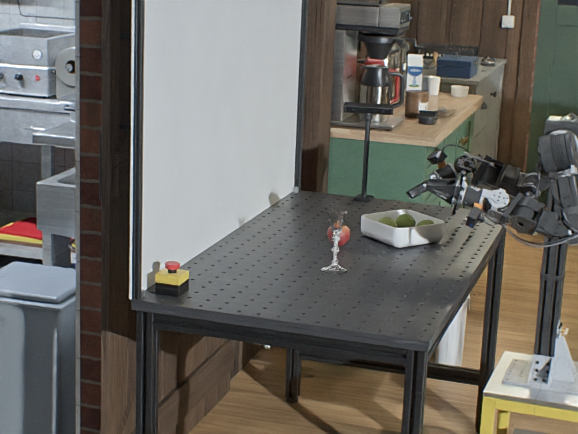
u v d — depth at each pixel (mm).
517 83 7680
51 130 4872
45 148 4823
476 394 4801
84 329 3718
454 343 4987
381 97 5191
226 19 3640
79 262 3672
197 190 3569
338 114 5204
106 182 3460
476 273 3636
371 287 3388
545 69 7746
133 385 3785
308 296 3288
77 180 3613
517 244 7000
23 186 6475
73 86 3729
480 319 5686
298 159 4459
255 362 5040
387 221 3864
